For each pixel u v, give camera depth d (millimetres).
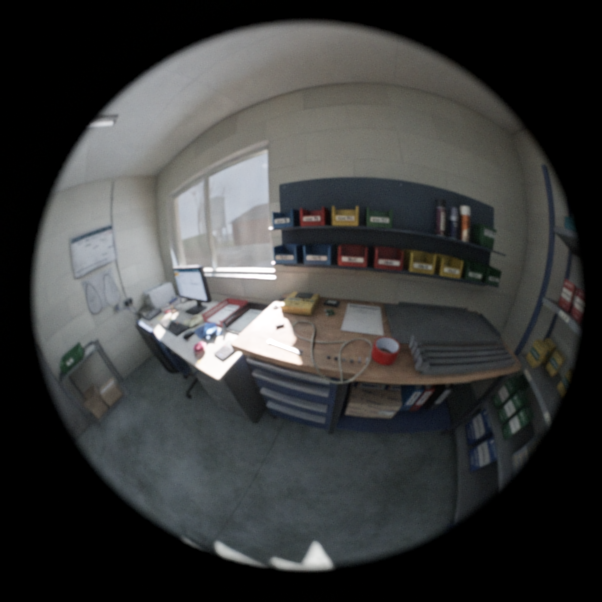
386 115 459
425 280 838
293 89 464
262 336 714
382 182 689
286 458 713
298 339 692
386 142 568
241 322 1101
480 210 494
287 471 612
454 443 484
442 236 575
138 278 1311
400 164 609
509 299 568
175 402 980
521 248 385
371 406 805
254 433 890
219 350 800
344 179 750
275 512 283
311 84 411
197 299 1223
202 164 935
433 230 695
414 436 717
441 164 499
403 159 587
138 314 1331
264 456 713
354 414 894
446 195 572
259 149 846
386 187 695
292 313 906
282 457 719
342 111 528
